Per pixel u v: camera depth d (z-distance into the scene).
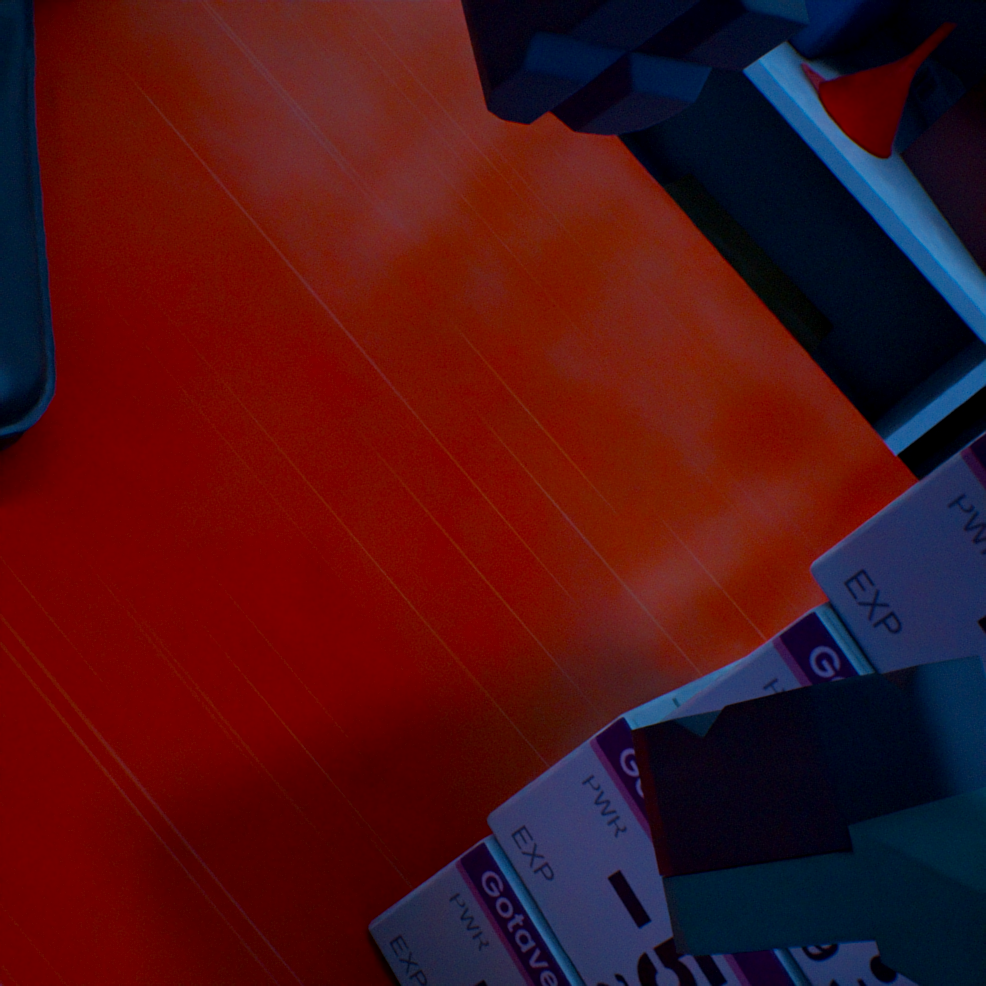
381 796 0.214
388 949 0.197
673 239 0.370
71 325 0.230
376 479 0.253
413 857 0.212
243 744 0.205
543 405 0.295
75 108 0.261
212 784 0.198
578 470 0.290
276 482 0.238
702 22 0.104
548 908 0.180
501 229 0.323
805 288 1.919
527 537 0.268
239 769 0.202
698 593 0.290
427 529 0.253
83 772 0.188
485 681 0.241
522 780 0.233
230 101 0.290
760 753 0.091
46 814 0.182
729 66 0.110
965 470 0.142
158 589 0.212
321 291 0.273
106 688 0.197
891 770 0.090
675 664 0.273
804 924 0.089
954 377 1.506
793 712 0.089
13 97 0.233
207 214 0.266
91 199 0.250
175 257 0.254
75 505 0.211
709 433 0.327
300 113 0.302
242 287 0.260
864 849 0.085
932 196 1.485
